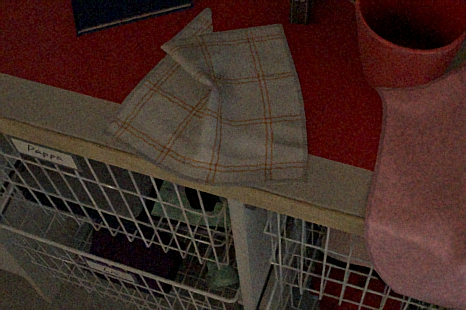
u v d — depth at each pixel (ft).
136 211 3.362
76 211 3.520
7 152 3.967
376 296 4.336
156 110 2.310
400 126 2.226
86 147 2.285
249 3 2.533
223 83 2.334
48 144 2.371
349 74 2.346
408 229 2.042
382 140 2.203
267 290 3.633
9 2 2.612
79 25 2.485
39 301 5.111
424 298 2.302
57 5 2.586
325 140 2.220
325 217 2.126
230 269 4.614
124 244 4.717
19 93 2.389
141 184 3.417
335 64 2.370
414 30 2.336
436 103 2.200
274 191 2.142
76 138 2.280
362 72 2.348
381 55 2.072
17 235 4.329
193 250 5.258
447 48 1.989
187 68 2.322
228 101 2.299
